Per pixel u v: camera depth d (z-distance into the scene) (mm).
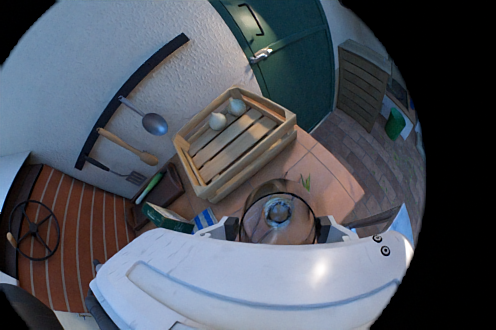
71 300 165
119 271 58
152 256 73
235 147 449
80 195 470
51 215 274
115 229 533
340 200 215
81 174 506
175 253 74
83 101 315
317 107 816
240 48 370
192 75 419
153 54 294
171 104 480
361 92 412
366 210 507
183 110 518
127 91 353
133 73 317
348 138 760
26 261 106
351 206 189
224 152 468
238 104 442
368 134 581
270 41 362
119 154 540
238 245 71
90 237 401
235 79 479
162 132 500
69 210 381
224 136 495
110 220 542
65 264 240
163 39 280
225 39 330
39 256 166
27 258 109
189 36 296
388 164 367
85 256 330
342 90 638
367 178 560
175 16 219
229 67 430
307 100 720
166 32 262
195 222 440
